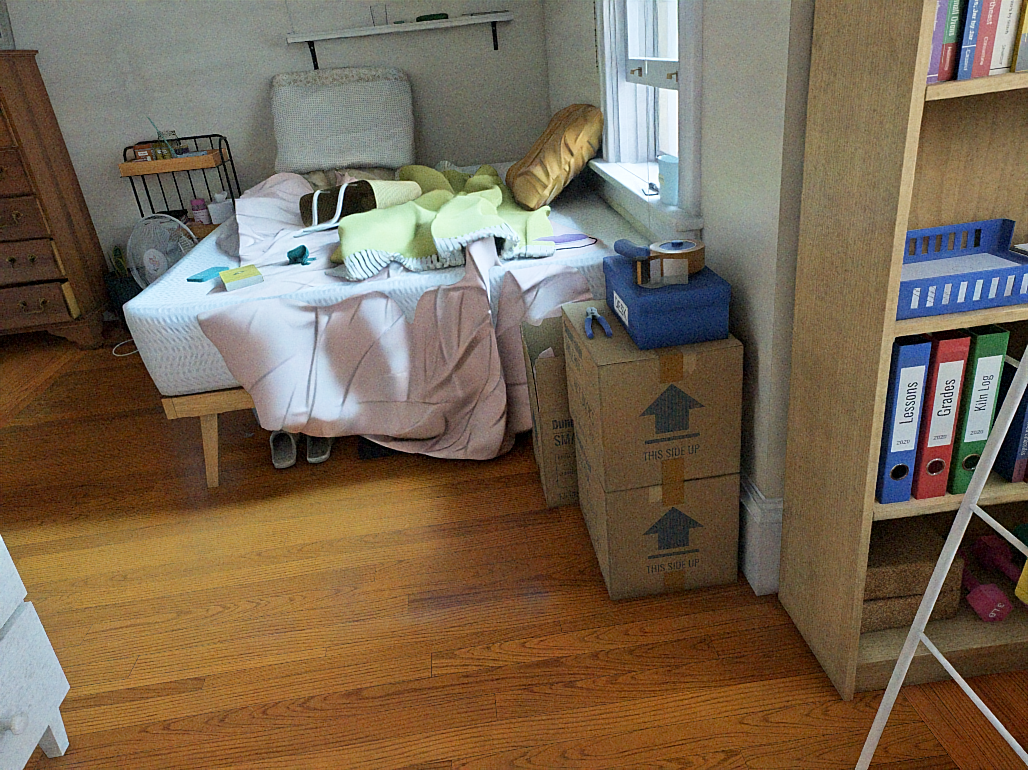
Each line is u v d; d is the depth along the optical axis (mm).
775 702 1473
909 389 1218
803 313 1402
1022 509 1684
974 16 1003
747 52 1441
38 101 3649
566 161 2718
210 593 1953
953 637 1464
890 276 1110
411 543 2058
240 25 3735
